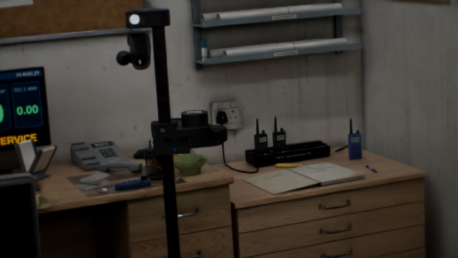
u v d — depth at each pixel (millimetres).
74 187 3613
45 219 3929
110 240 3817
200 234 3635
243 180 4021
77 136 4107
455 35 3860
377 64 4455
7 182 3117
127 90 4163
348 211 3887
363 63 4575
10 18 3911
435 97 4045
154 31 2895
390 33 4316
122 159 3946
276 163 4273
